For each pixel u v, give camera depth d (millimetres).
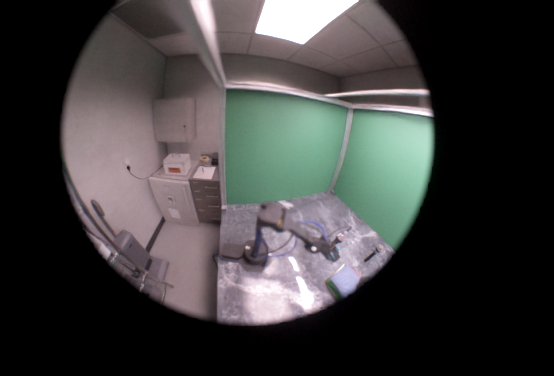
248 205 867
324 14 451
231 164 775
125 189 657
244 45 1109
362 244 341
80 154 267
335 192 918
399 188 312
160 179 1010
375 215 432
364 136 661
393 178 374
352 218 581
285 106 726
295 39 874
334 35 632
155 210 1048
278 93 700
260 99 696
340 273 224
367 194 560
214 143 1596
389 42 338
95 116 391
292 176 871
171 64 1242
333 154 887
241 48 1183
